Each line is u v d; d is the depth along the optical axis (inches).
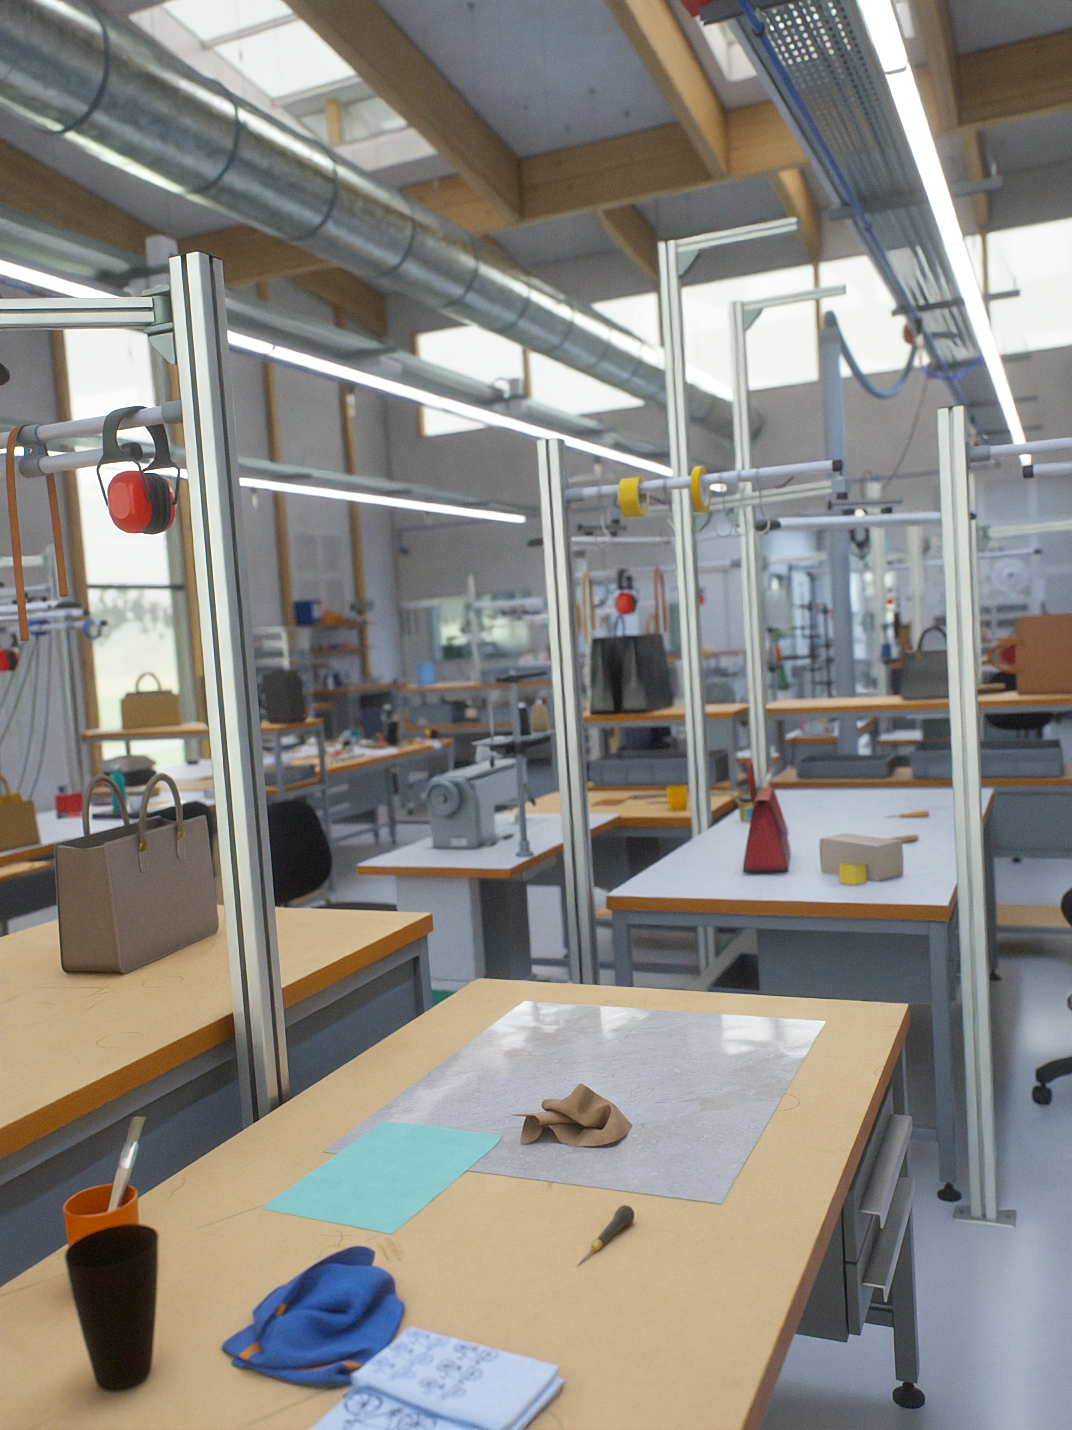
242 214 253.48
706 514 170.32
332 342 289.04
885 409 610.52
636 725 219.54
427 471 714.88
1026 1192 122.67
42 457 82.57
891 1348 98.34
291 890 180.40
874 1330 100.95
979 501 597.07
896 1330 91.06
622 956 133.73
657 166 457.48
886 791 195.24
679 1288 53.94
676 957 216.72
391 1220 61.96
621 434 444.00
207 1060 78.77
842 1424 89.56
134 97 210.21
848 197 188.98
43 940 105.17
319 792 284.56
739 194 597.71
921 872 134.50
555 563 129.17
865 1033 84.73
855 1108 72.12
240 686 77.40
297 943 98.18
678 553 172.08
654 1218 60.42
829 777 214.55
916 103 155.16
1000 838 201.64
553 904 264.80
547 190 475.41
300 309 645.67
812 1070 78.54
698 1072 79.39
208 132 227.82
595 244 651.68
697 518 171.02
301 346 290.92
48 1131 66.04
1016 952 206.04
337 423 675.03
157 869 96.62
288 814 182.55
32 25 188.52
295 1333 50.48
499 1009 95.56
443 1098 77.81
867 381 282.61
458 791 162.95
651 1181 64.35
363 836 374.20
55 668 482.29
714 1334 50.30
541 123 453.08
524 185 478.96
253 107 242.01
